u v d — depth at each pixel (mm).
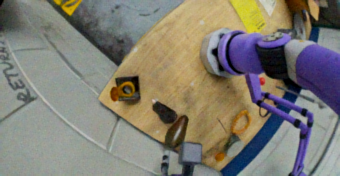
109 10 820
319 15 386
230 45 237
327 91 59
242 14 320
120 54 1013
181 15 285
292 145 373
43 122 117
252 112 488
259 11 328
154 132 387
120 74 299
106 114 318
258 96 341
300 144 186
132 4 864
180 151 127
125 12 877
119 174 192
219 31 281
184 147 123
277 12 349
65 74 259
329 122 243
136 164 256
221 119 445
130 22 930
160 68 324
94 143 207
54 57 243
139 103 341
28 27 126
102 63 625
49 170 79
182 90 363
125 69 299
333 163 140
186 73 348
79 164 137
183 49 322
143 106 348
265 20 350
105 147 222
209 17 304
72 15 689
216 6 295
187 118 374
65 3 584
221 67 309
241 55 216
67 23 552
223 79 388
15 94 67
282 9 349
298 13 376
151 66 316
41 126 108
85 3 693
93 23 816
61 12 579
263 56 163
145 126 371
